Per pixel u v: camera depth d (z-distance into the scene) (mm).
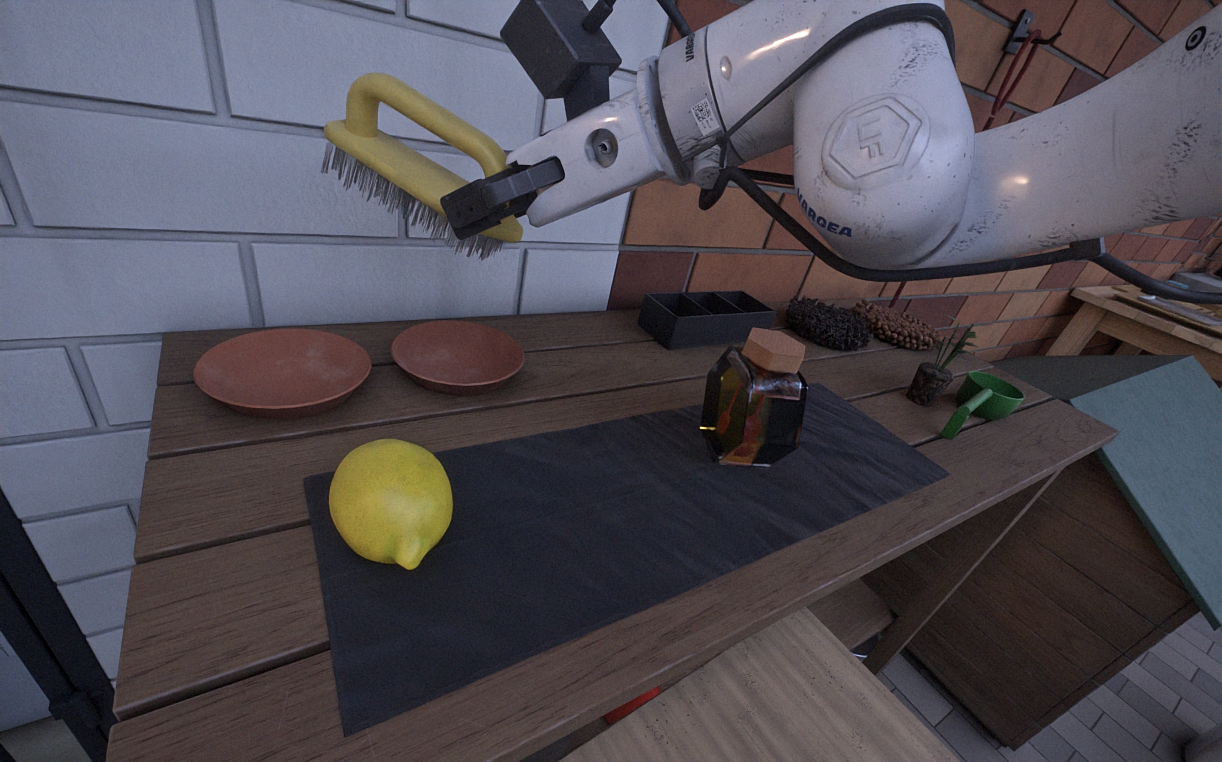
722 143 275
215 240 509
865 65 226
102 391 526
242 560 336
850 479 555
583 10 333
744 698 425
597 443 515
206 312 534
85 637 671
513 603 350
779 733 407
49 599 615
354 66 484
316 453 427
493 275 675
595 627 348
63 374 502
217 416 438
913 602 1079
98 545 609
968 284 1410
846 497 527
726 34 267
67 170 427
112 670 713
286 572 335
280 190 508
